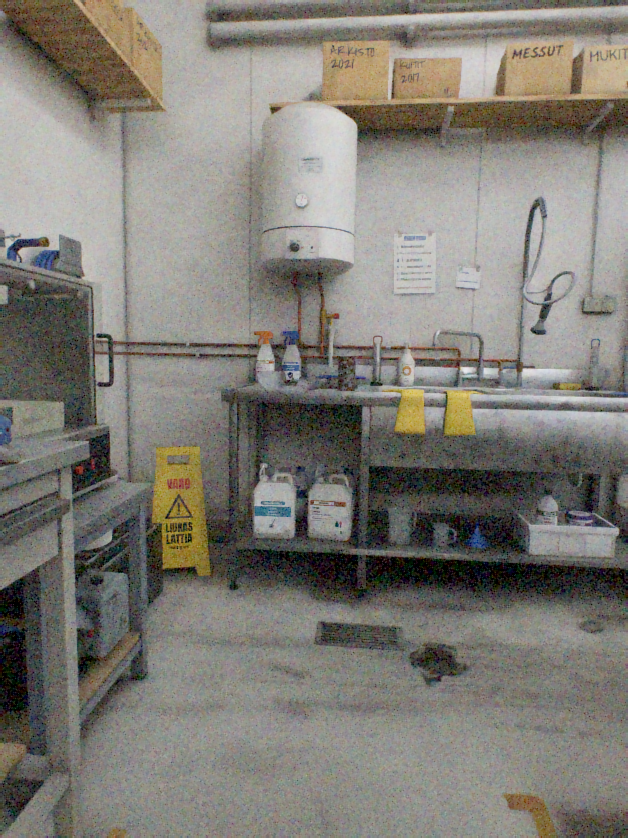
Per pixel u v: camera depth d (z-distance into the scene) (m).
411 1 2.608
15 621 1.794
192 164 2.898
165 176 2.919
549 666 1.882
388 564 2.784
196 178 2.904
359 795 1.313
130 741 1.481
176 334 3.008
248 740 1.494
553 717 1.613
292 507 2.458
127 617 1.645
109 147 2.778
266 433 3.019
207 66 2.836
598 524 2.455
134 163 2.928
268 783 1.345
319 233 2.422
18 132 2.069
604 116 2.508
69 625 1.084
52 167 2.293
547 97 2.411
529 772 1.396
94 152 2.631
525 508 2.925
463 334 2.685
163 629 2.086
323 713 1.612
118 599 1.597
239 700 1.666
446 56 2.719
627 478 2.856
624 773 1.399
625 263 2.743
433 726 1.564
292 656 1.915
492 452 2.246
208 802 1.284
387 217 2.831
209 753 1.442
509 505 2.932
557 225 2.754
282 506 2.452
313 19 2.670
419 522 2.769
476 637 2.069
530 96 2.417
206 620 2.163
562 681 1.795
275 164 2.453
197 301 2.976
